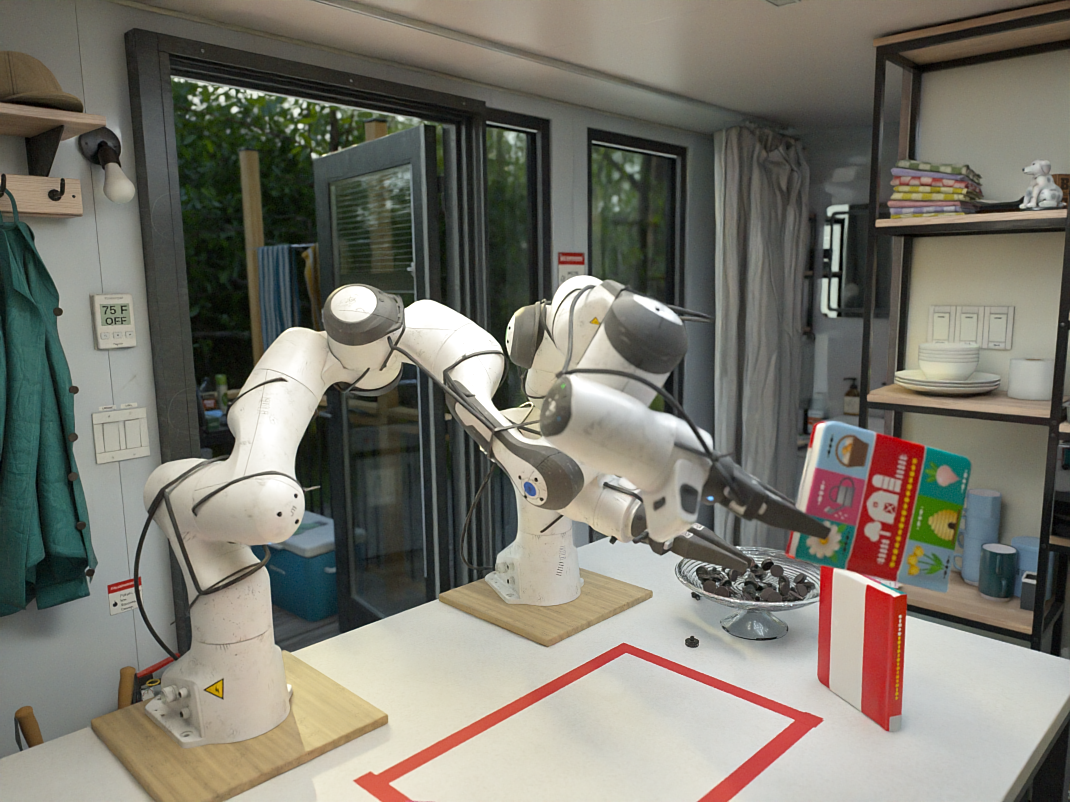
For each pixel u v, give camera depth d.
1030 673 1.340
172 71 1.885
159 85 1.783
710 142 3.577
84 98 1.732
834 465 0.936
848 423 3.677
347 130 5.755
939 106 2.292
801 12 1.908
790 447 3.361
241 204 6.668
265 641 1.171
